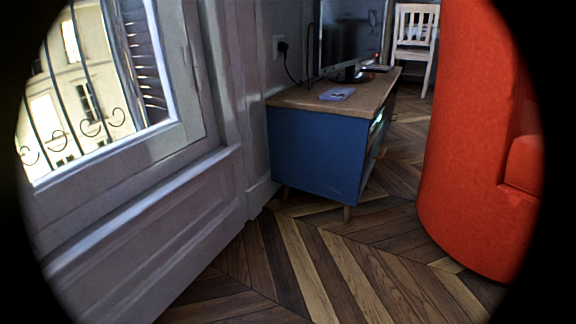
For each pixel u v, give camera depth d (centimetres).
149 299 56.4
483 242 55.9
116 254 47.9
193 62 57.6
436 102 66.2
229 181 78.4
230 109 69.9
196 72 58.9
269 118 80.7
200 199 68.2
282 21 82.9
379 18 109.4
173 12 50.1
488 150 48.4
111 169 46.7
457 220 61.9
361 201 100.1
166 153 58.2
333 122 69.1
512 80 38.7
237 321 59.4
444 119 61.2
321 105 68.3
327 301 63.4
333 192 81.3
